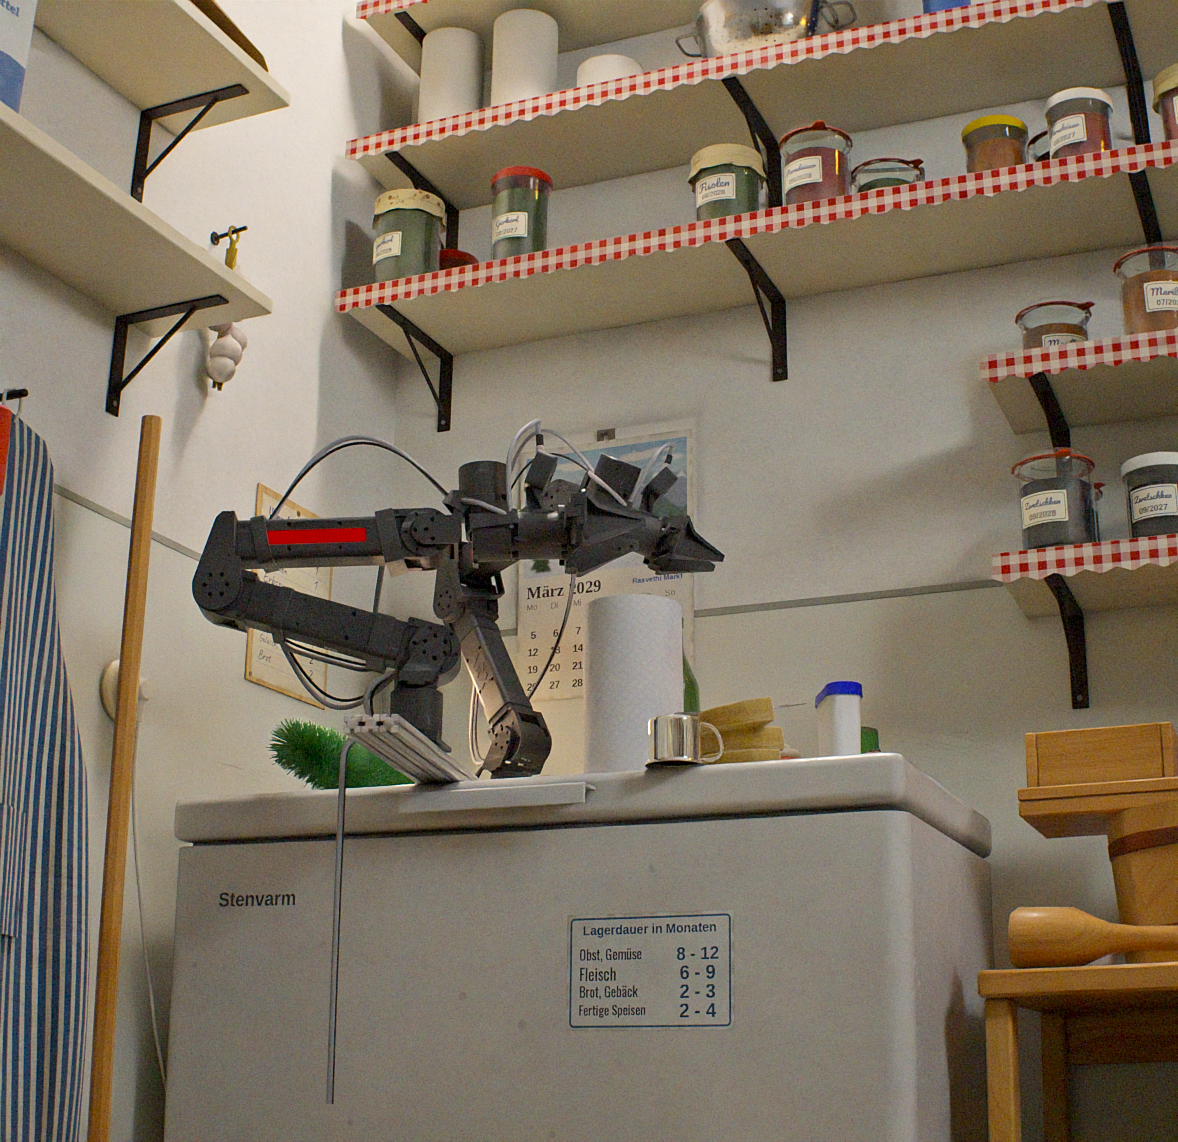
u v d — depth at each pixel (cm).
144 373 238.5
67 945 202.2
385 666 207.9
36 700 206.1
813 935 188.2
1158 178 240.0
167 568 238.9
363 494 291.6
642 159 293.1
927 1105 185.5
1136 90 265.5
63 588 218.0
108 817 198.1
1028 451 257.7
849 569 263.9
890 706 255.5
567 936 199.3
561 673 277.7
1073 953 192.0
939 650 254.9
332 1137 204.0
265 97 239.9
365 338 297.5
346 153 290.9
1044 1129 224.5
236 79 235.4
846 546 265.1
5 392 205.5
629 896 197.7
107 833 197.6
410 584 293.9
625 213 297.1
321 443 280.7
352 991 208.2
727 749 207.4
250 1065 211.0
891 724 254.8
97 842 218.7
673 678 216.2
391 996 206.0
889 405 268.5
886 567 261.7
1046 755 212.8
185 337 248.4
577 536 210.4
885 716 255.4
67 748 209.0
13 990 195.5
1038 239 258.6
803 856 191.0
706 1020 190.2
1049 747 212.9
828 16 274.2
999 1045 192.3
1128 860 204.6
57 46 226.3
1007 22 252.2
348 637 203.1
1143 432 251.5
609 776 202.4
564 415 290.9
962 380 264.9
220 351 247.6
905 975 184.2
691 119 280.7
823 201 252.6
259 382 265.4
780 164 287.1
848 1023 184.0
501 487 209.4
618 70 283.1
